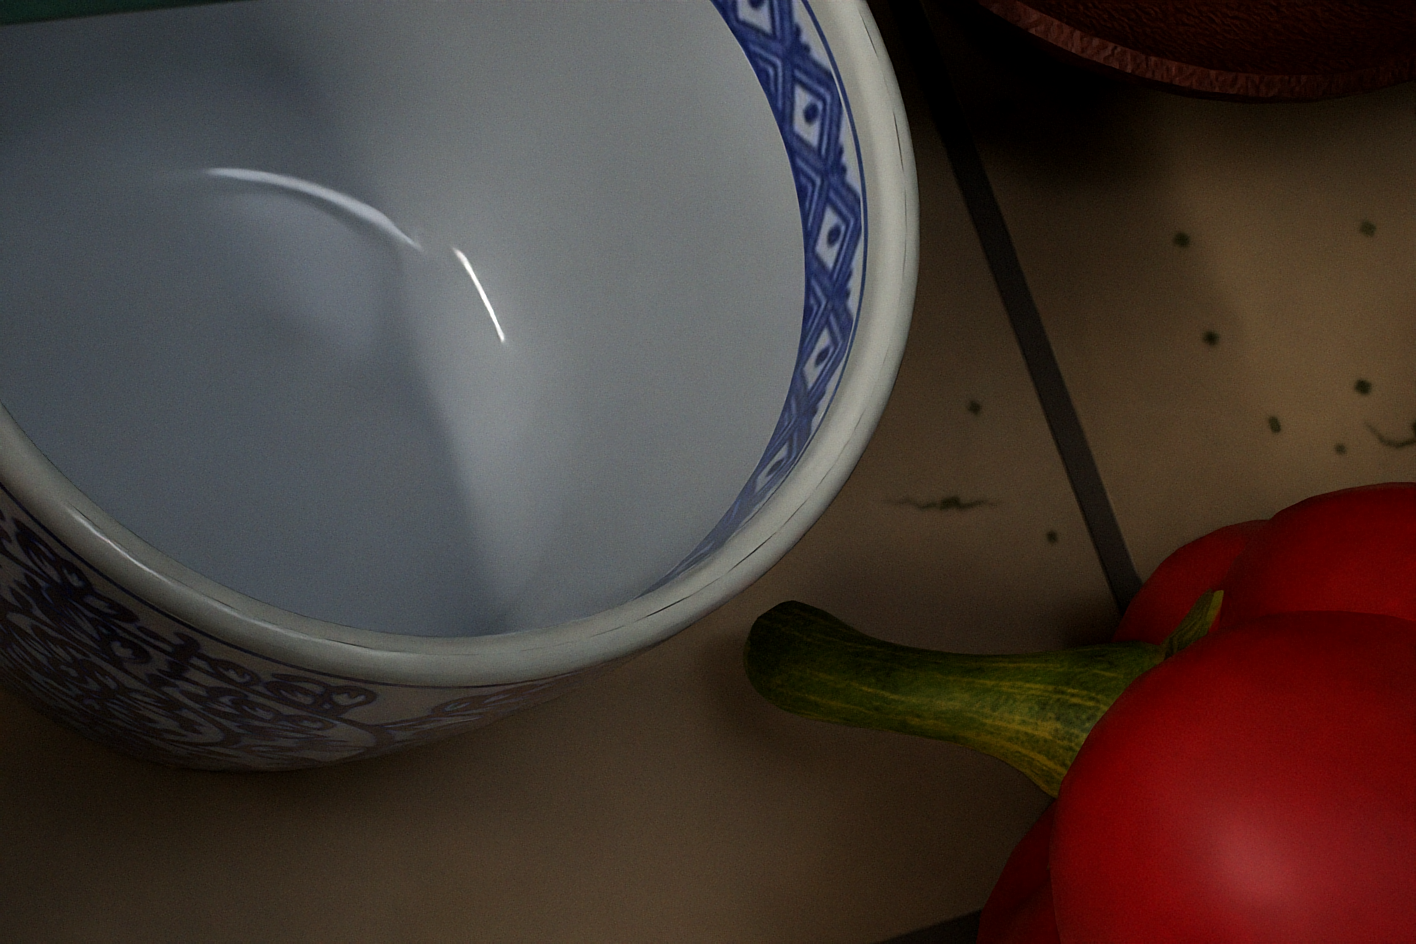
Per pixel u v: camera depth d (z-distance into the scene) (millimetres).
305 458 338
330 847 334
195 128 342
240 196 344
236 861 331
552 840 341
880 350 290
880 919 350
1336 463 383
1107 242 382
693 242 324
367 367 343
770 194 313
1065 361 376
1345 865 285
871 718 330
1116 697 321
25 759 327
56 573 272
